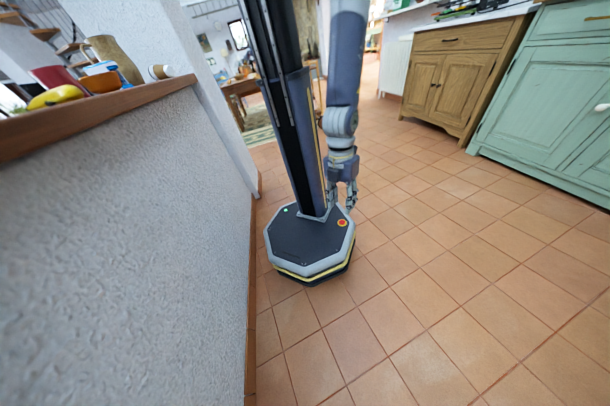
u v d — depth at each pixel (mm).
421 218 1081
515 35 997
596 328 609
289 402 636
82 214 315
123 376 304
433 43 1463
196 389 436
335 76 313
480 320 688
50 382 228
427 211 1109
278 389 667
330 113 352
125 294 345
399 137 1857
